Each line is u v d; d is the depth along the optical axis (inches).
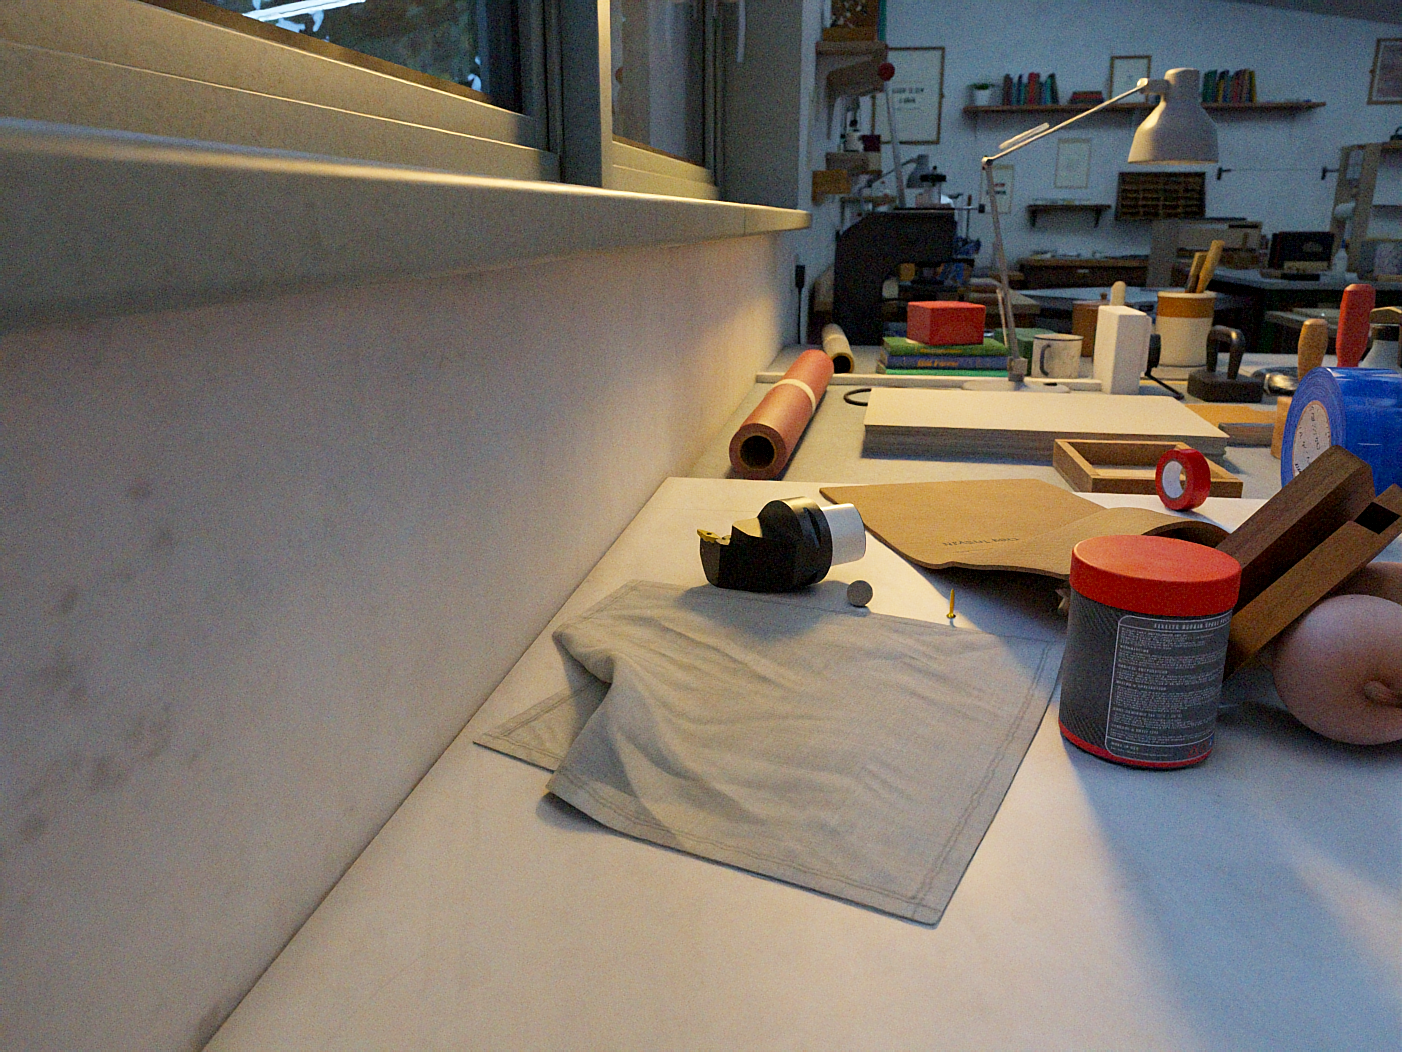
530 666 24.60
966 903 16.12
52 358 10.45
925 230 108.90
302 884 15.67
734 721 21.83
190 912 13.02
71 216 7.18
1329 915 15.87
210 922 13.44
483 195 14.65
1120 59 297.19
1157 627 19.20
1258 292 220.95
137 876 12.03
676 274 43.10
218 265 8.81
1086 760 20.40
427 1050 13.24
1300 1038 13.48
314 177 10.25
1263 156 298.93
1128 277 290.44
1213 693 19.85
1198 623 19.16
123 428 11.49
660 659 24.63
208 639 13.15
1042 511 37.19
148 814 12.17
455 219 13.71
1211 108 294.59
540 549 26.52
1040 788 19.39
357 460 16.79
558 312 27.17
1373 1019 13.81
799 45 84.19
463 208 13.96
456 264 13.87
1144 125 62.84
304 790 15.61
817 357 67.16
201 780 13.13
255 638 14.17
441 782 19.53
